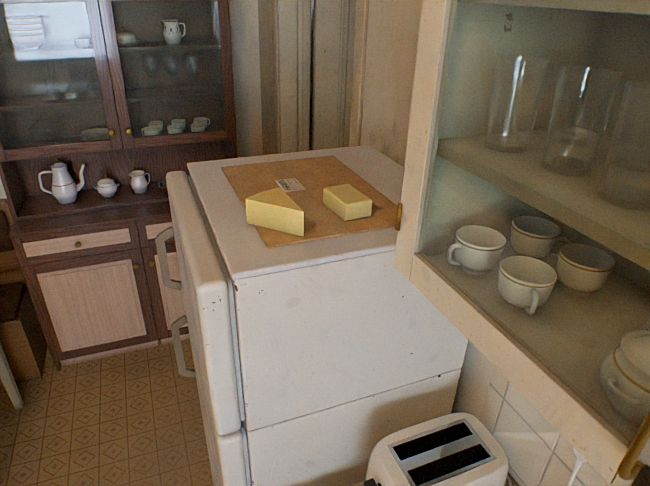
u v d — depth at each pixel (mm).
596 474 813
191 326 1115
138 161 2504
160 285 2456
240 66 2495
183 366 1405
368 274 827
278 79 2228
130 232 2258
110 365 2531
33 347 2377
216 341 770
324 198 938
